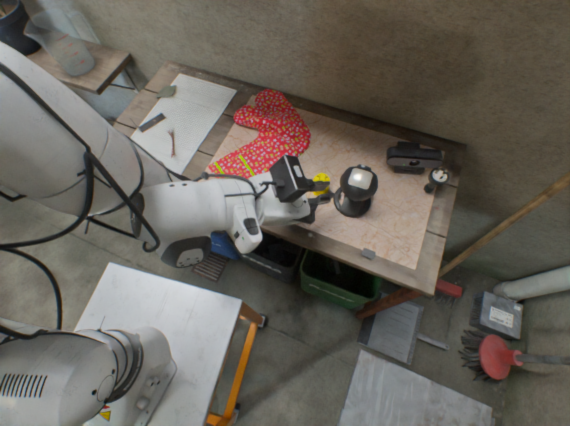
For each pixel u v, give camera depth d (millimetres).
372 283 1095
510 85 586
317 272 1368
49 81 244
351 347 1235
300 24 655
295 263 1029
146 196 409
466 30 535
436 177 639
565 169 699
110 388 368
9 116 216
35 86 229
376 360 1143
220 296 725
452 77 619
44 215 1566
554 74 539
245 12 684
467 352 1183
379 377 1118
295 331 1271
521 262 1120
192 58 889
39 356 333
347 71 710
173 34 836
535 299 1172
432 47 584
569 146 645
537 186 776
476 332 1218
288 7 633
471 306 1278
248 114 813
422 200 689
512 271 1205
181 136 799
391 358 1211
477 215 983
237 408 1111
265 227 680
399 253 639
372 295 1022
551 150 671
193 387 646
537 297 1165
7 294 1398
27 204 1600
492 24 511
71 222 1541
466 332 1215
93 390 340
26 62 231
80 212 311
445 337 1234
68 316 1342
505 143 704
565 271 961
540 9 469
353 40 637
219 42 793
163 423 621
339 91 771
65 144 251
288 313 1303
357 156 748
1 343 335
